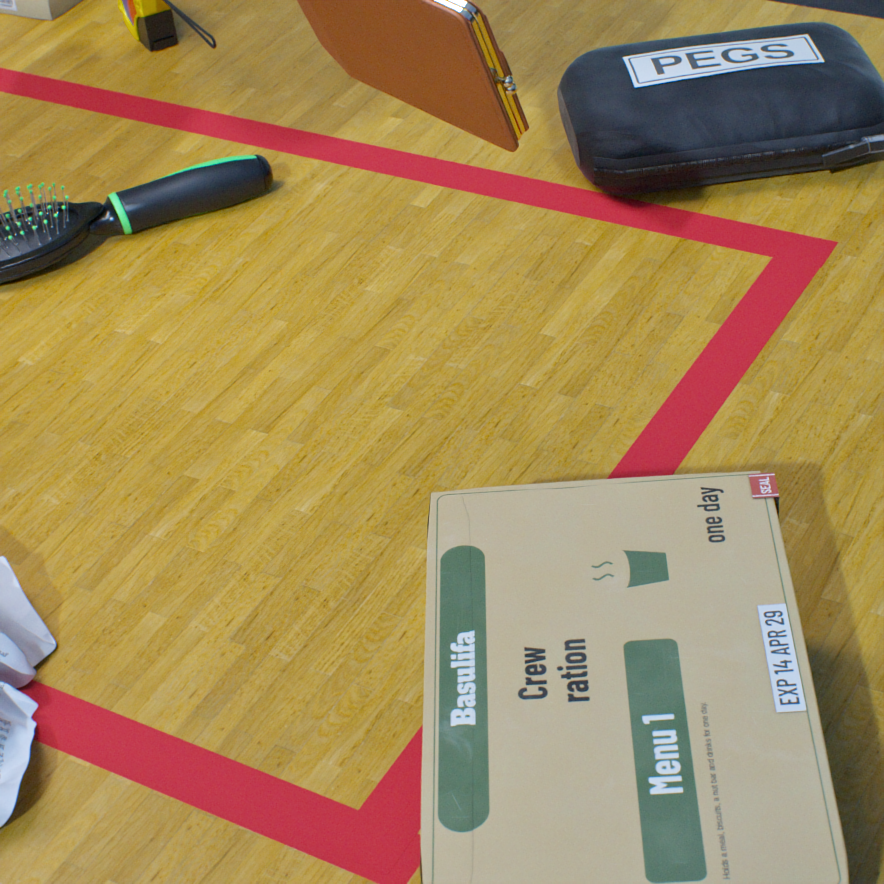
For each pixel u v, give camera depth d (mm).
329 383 1063
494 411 1032
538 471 989
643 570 772
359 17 762
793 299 1093
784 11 1378
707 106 1160
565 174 1222
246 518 977
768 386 1031
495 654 740
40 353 1107
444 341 1087
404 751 843
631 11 1396
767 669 723
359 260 1160
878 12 1452
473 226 1181
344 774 836
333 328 1105
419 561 941
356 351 1085
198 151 1281
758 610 748
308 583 935
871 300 1087
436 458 1004
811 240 1140
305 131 1291
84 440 1039
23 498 1003
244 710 870
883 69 1299
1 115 1342
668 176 1164
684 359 1056
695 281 1115
